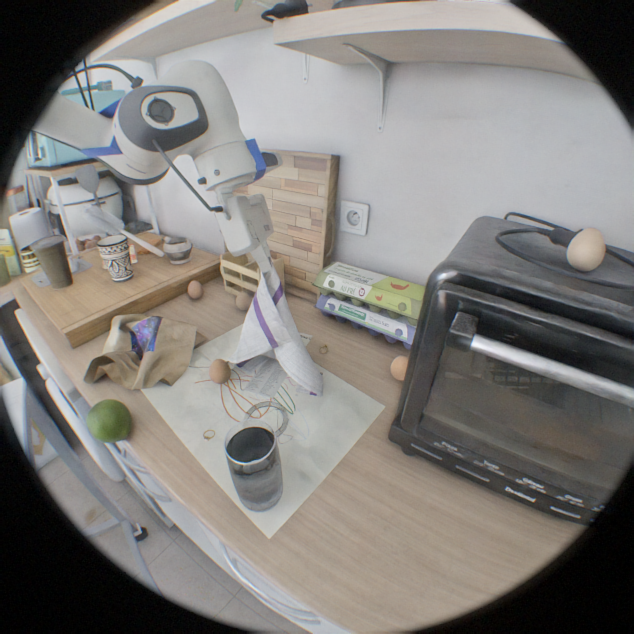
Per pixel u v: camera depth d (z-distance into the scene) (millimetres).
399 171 661
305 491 423
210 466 446
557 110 458
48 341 664
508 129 515
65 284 783
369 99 626
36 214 997
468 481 439
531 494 366
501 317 297
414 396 405
